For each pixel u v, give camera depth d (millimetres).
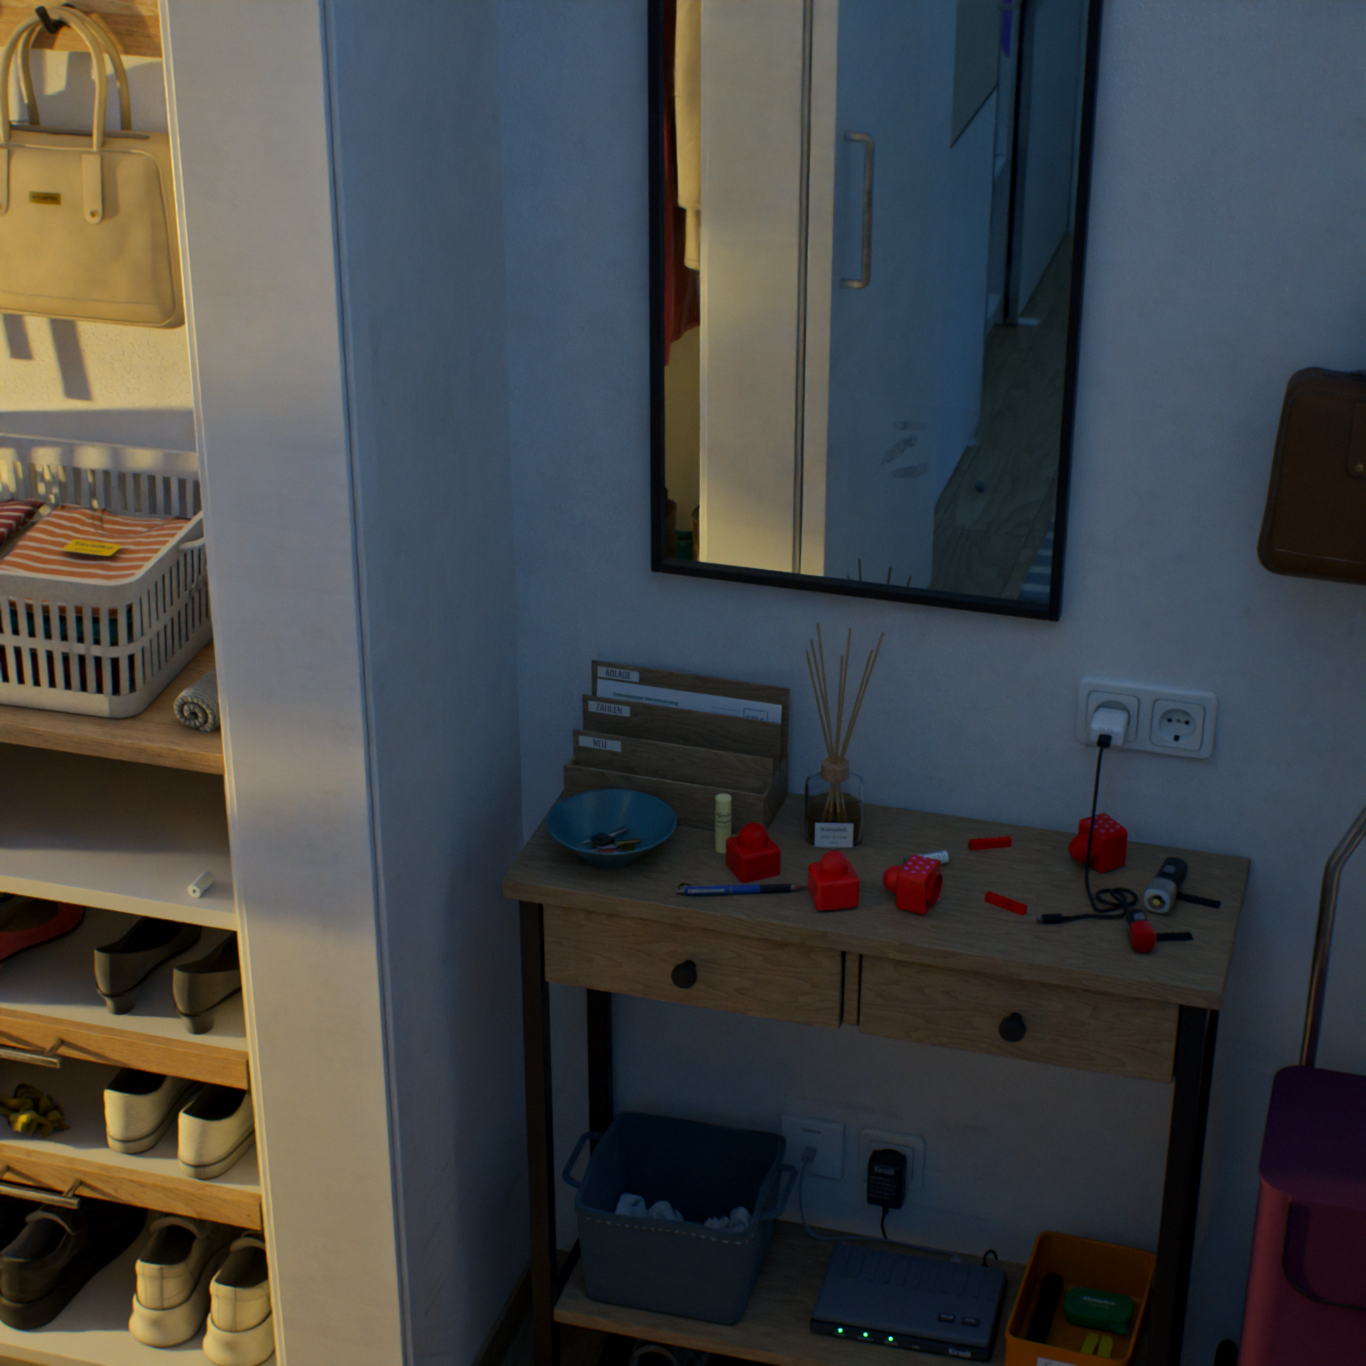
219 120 2453
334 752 2730
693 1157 3323
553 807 2993
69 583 2819
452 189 2749
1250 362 2740
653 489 2977
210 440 2608
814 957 2881
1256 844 2982
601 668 3099
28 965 3248
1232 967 3060
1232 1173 3184
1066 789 3020
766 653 3054
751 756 3012
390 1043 2890
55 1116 3280
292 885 2822
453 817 3008
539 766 3211
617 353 2941
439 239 2732
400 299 2652
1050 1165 3254
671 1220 3131
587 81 2811
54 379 3166
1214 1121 3159
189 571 2974
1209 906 2884
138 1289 3345
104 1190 3189
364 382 2567
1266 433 2768
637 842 2985
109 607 2884
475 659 3009
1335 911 2864
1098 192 2707
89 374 3149
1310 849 2965
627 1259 3176
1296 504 2679
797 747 3097
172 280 2943
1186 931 2842
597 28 2782
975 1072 3226
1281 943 3028
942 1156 3295
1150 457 2816
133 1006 3163
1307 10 2569
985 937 2833
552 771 3209
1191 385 2769
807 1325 3192
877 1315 3157
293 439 2580
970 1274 3222
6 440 3181
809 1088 3307
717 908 2885
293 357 2540
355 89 2453
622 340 2932
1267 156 2642
